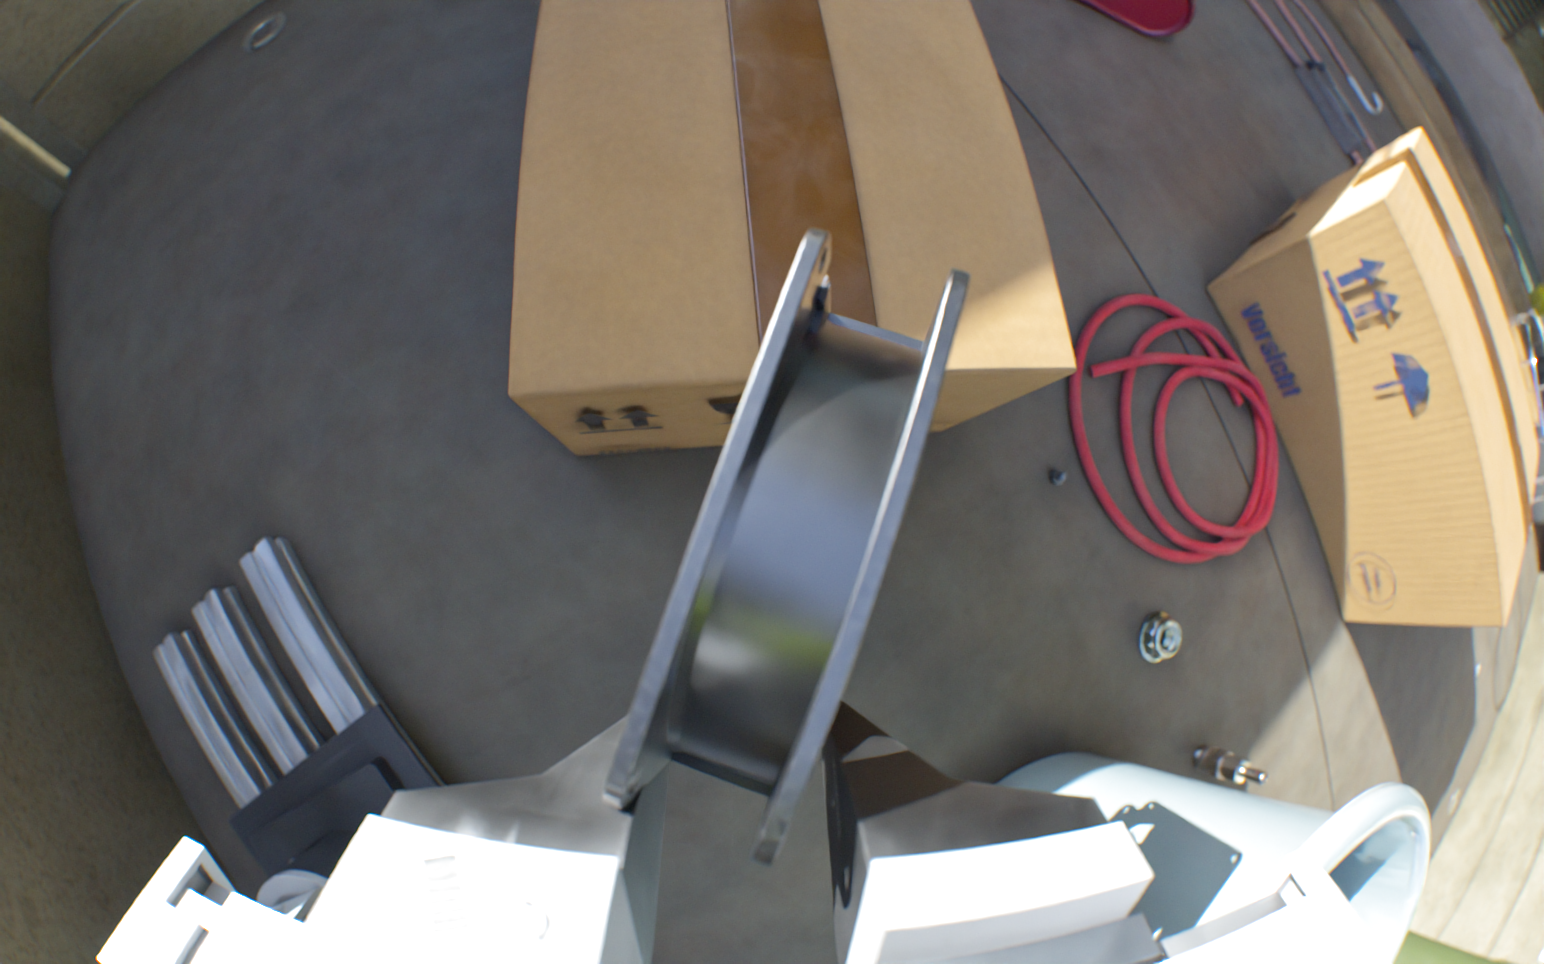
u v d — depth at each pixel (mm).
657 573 375
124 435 329
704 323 232
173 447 337
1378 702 451
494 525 366
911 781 89
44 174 286
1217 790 248
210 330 351
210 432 343
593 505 375
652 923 87
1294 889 58
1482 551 253
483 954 50
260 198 366
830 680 76
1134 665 408
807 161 244
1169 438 435
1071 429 422
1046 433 419
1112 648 407
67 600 271
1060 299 254
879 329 119
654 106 241
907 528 398
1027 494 412
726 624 82
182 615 324
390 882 57
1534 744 375
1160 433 424
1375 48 594
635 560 375
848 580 80
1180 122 489
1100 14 497
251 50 377
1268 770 418
